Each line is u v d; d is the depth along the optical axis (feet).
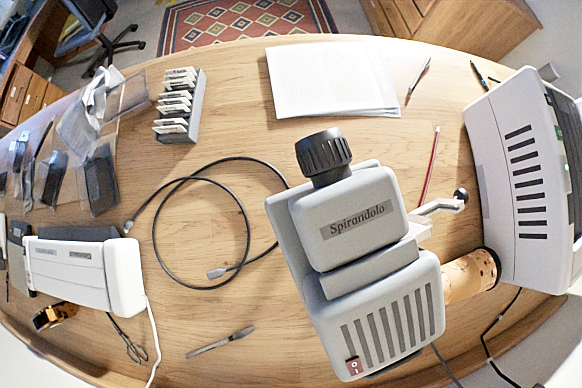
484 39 2.213
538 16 1.219
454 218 1.103
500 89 0.762
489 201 0.998
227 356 1.045
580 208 0.543
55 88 3.034
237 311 1.075
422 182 1.128
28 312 1.051
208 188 1.143
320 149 0.666
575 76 1.027
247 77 1.206
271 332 1.060
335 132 0.679
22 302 1.061
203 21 4.067
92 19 2.252
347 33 3.972
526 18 1.296
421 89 1.188
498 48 2.287
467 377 0.796
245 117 1.179
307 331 1.058
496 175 0.924
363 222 0.630
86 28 2.309
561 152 0.475
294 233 0.889
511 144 0.778
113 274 0.886
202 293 1.086
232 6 4.103
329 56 1.198
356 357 0.593
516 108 0.689
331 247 0.630
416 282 0.595
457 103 1.178
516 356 0.706
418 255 0.632
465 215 1.103
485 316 1.024
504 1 1.256
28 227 1.097
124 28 4.185
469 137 1.117
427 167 1.136
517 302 1.017
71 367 0.858
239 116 1.180
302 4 4.072
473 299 1.044
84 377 0.824
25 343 0.827
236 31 4.000
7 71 1.513
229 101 1.192
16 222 1.093
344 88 1.173
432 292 0.601
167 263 1.105
